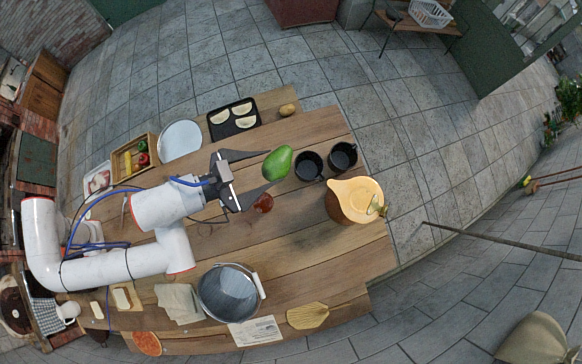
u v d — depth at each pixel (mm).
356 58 1705
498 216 1193
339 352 768
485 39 1139
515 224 885
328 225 749
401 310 901
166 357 945
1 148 718
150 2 1842
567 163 712
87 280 271
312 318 948
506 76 1109
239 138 804
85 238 475
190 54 1743
